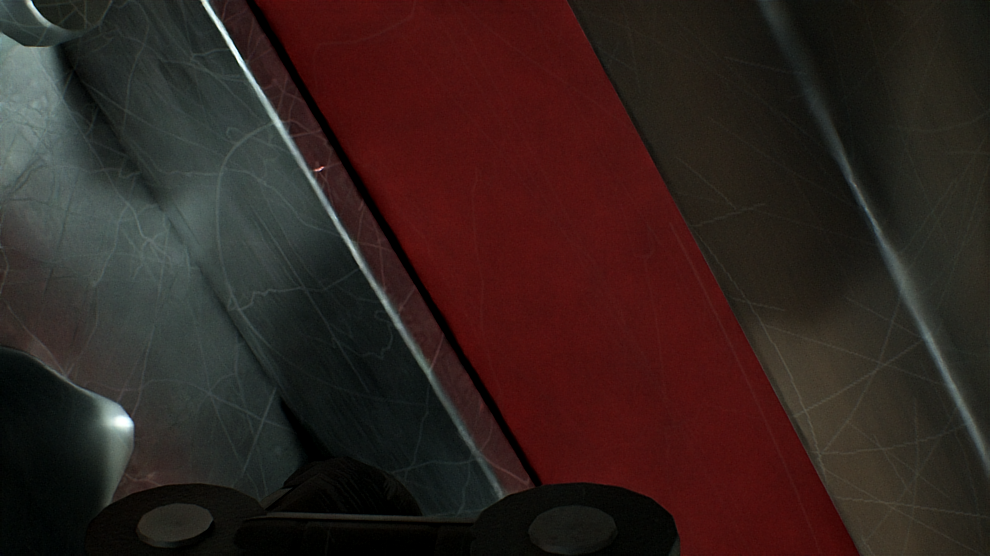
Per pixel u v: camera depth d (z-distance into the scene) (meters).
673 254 0.685
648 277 0.698
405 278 0.743
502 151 0.697
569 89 0.665
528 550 0.181
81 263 0.744
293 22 0.711
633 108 0.278
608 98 0.659
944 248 0.278
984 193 0.287
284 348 0.782
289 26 0.713
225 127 0.723
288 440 0.804
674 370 0.718
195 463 0.772
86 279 0.745
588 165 0.681
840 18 0.266
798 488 0.722
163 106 0.734
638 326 0.714
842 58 0.265
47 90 0.740
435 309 0.763
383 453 0.790
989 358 0.284
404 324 0.741
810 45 0.260
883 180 0.269
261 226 0.746
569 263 0.713
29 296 0.727
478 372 0.771
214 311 0.785
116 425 0.620
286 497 0.238
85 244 0.746
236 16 0.699
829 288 0.279
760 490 0.732
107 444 0.620
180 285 0.775
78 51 0.739
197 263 0.778
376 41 0.696
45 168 0.737
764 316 0.288
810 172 0.269
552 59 0.661
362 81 0.711
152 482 0.757
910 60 0.276
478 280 0.741
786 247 0.279
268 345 0.786
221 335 0.786
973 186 0.285
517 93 0.678
